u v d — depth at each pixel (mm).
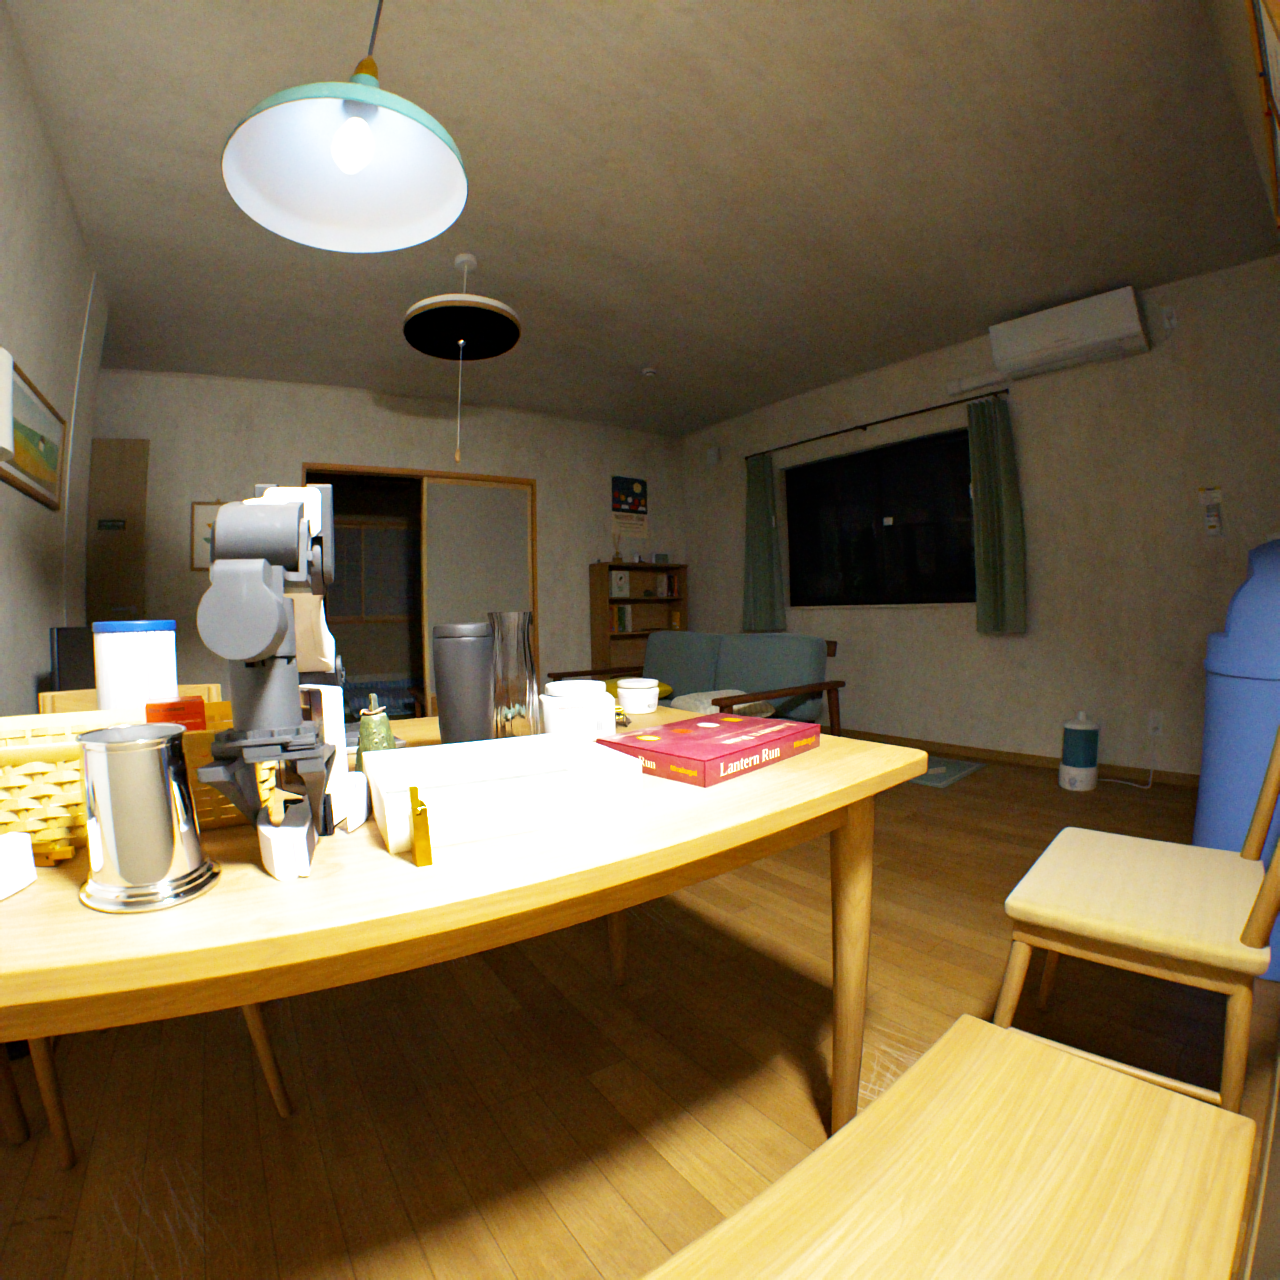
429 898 396
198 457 3272
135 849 333
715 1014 1213
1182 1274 235
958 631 3392
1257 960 527
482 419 4402
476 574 4410
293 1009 1153
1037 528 2962
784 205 2085
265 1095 872
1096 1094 424
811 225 2211
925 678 3583
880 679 3863
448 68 1357
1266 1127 577
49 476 1706
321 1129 815
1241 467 2075
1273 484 1963
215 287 2324
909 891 1737
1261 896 547
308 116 661
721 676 3130
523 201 2046
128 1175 623
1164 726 2410
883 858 2016
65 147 1283
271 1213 625
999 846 1989
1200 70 1082
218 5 993
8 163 1039
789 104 1540
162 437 3135
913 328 3109
